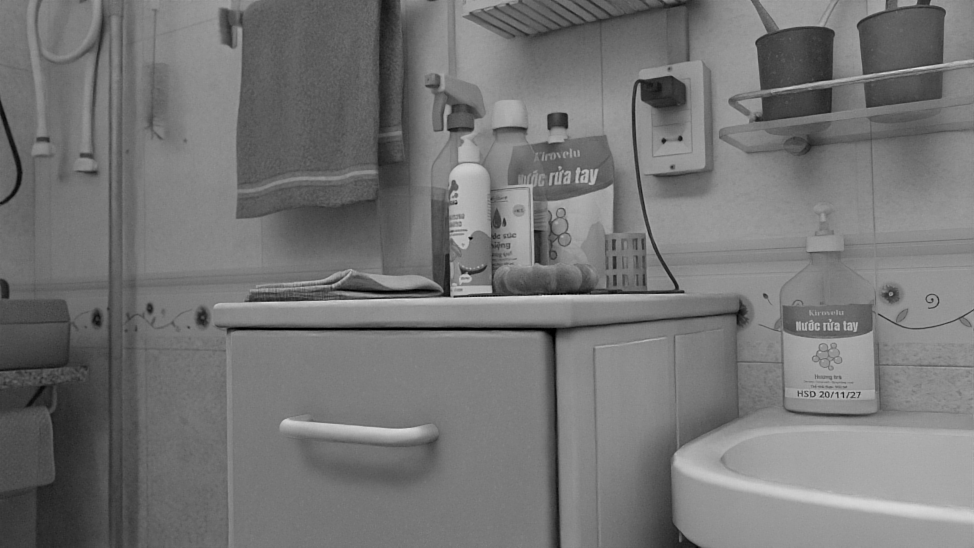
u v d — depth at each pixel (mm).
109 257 1469
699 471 568
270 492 716
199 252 1422
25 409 1395
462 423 611
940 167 828
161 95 1408
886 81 768
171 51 1468
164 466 1465
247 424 732
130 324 1521
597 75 1029
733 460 675
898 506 464
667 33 968
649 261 990
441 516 620
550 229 976
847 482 739
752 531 519
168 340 1463
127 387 1524
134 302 1516
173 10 1466
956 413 811
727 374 891
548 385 581
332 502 678
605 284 970
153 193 1490
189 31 1442
